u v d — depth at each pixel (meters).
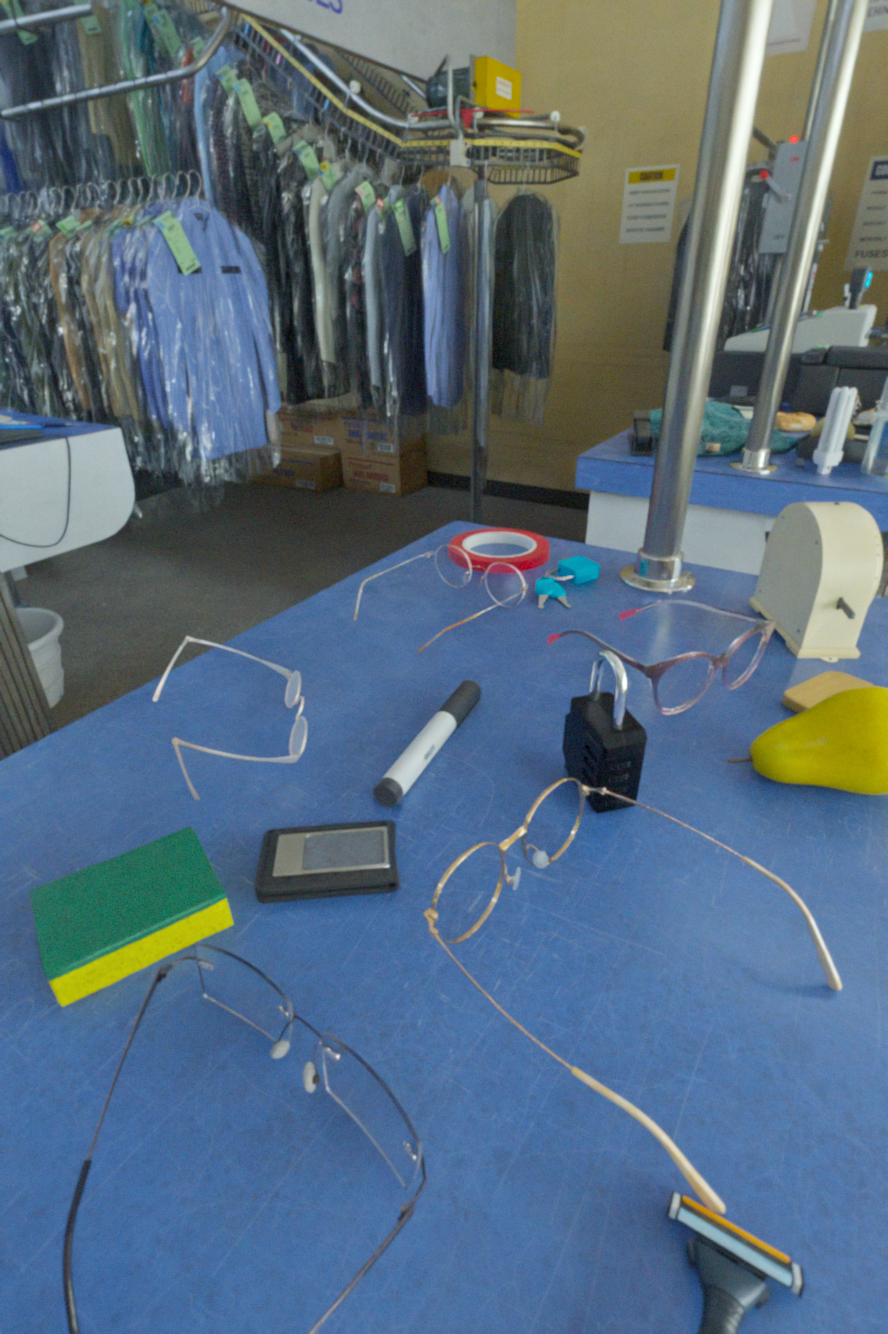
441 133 3.512
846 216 2.814
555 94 3.173
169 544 3.535
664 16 2.848
